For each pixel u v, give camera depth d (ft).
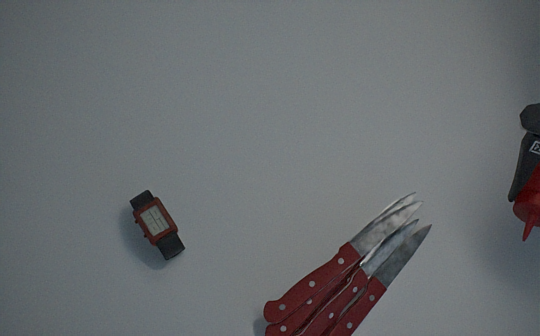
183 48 5.170
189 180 4.981
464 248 4.904
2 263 4.858
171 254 4.773
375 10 5.240
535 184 4.408
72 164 4.997
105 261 4.867
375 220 4.796
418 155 5.029
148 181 4.978
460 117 5.086
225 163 5.007
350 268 4.737
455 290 4.847
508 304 4.831
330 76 5.137
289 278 4.855
